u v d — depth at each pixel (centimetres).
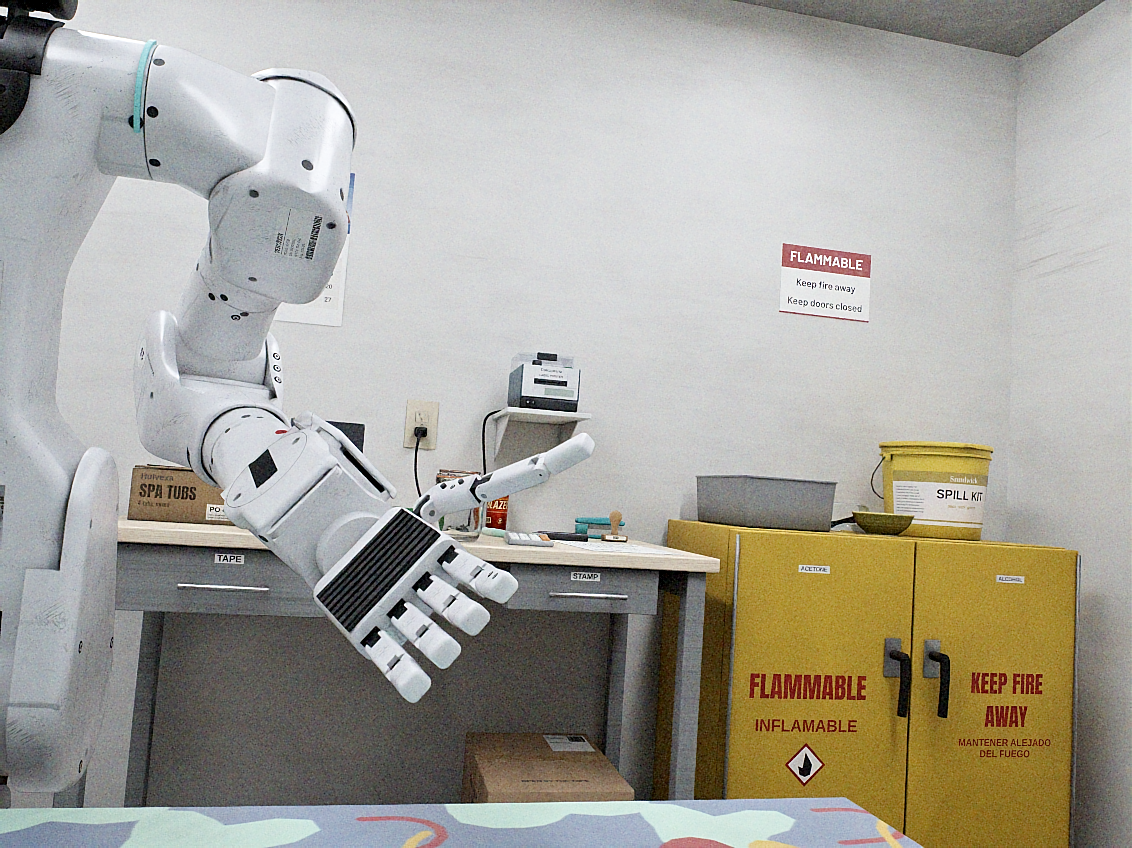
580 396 237.7
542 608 171.4
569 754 202.0
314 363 223.5
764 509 204.8
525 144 239.0
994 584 206.5
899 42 266.0
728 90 252.9
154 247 217.1
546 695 230.5
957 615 203.9
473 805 61.3
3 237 62.1
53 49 62.8
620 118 245.3
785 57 257.5
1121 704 217.8
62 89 62.5
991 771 203.2
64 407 210.4
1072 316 244.4
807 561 196.8
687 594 177.9
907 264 261.6
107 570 72.0
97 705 72.5
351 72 230.2
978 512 223.9
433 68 235.0
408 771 221.8
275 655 216.9
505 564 176.3
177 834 52.9
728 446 245.8
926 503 222.9
